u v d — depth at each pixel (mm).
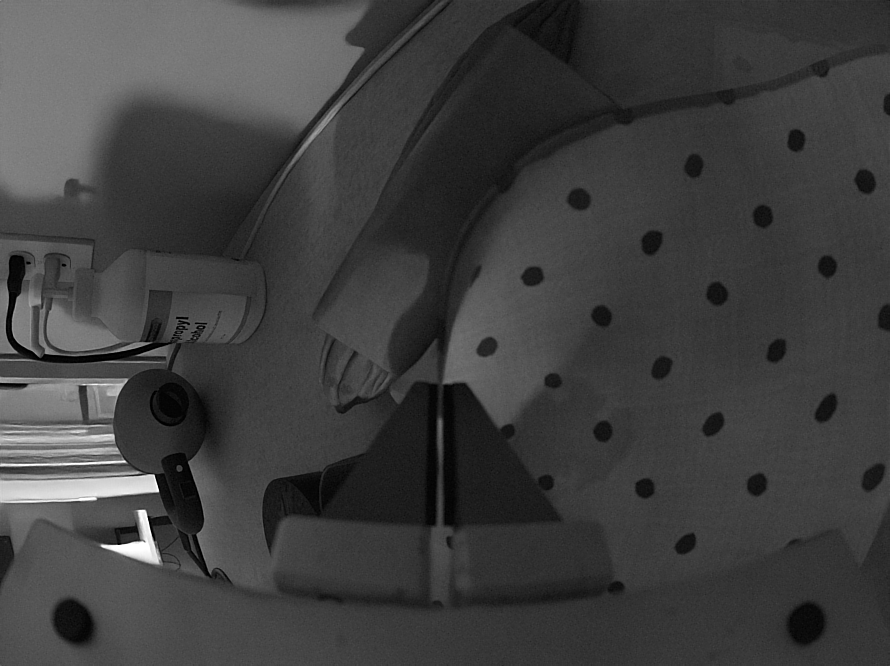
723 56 91
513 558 51
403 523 59
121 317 204
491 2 152
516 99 93
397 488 66
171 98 184
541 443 134
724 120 87
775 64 79
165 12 131
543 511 62
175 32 145
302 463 238
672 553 98
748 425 90
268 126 239
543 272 113
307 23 175
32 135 144
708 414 98
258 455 283
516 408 136
